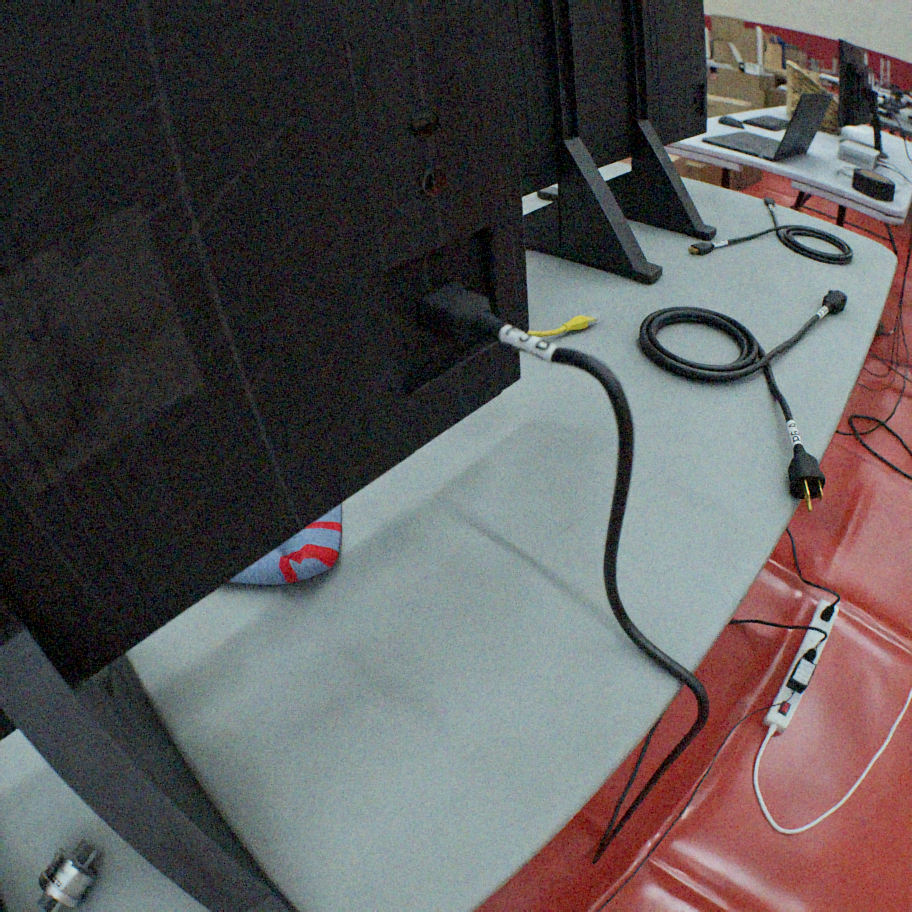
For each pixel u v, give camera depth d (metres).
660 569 0.377
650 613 0.353
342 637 0.368
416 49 0.208
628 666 0.328
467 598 0.382
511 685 0.331
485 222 0.286
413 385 0.313
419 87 0.220
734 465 0.438
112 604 0.231
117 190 0.161
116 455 0.206
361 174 0.225
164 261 0.187
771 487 0.415
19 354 0.161
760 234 0.772
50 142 0.135
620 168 1.080
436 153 0.245
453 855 0.255
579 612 0.362
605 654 0.337
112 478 0.208
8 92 0.115
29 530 0.187
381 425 0.302
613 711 0.308
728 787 0.839
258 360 0.235
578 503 0.431
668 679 0.316
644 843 0.796
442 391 0.323
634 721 0.300
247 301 0.219
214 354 0.219
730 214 0.858
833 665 0.965
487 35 0.226
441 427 0.336
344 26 0.182
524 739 0.303
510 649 0.349
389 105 0.216
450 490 0.457
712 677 1.016
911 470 1.306
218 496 0.251
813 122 1.143
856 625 1.017
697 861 0.746
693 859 0.751
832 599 1.081
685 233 0.787
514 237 0.373
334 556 0.413
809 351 0.544
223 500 0.253
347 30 0.184
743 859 0.724
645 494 0.429
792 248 0.739
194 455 0.233
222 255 0.202
